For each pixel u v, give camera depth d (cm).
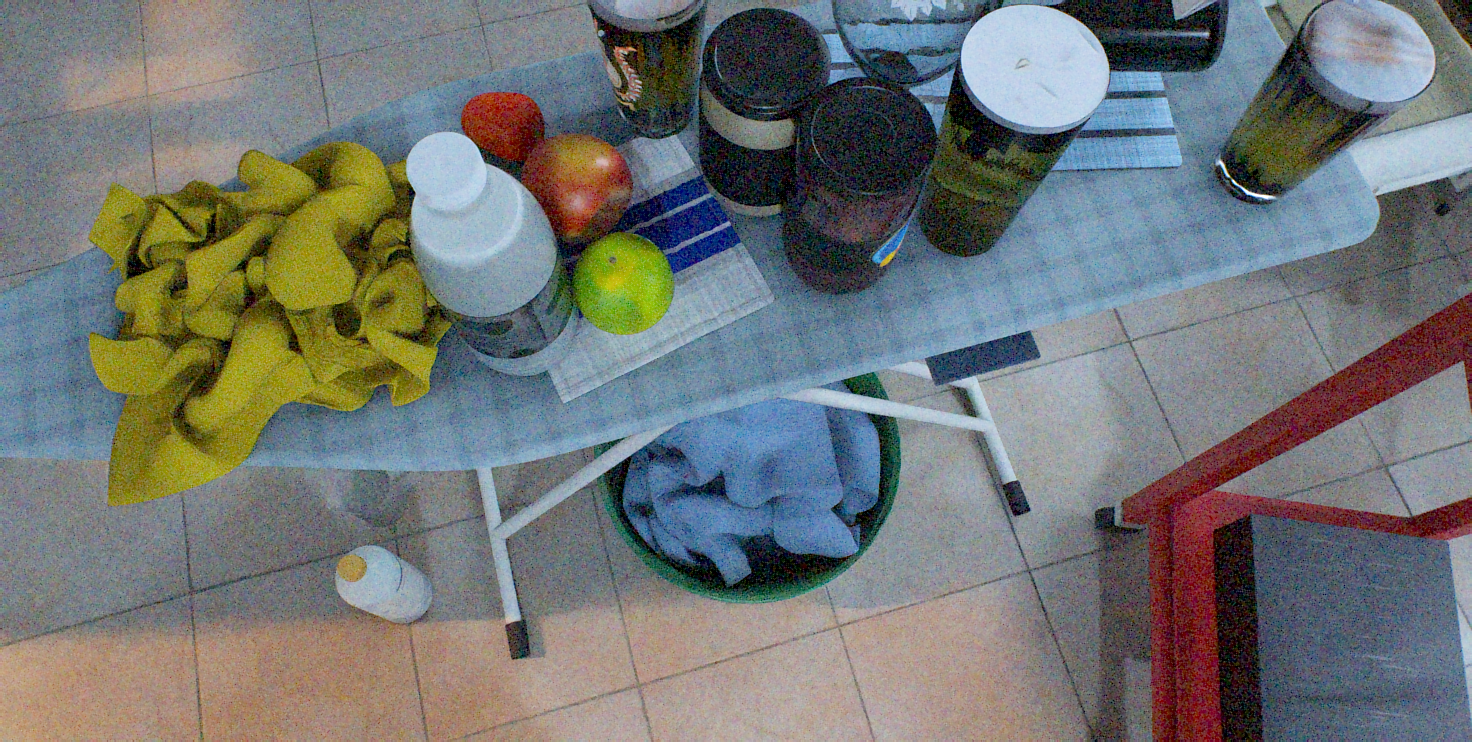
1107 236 76.0
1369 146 81.8
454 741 142.1
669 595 150.1
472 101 74.6
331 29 187.3
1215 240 76.0
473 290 56.7
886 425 147.5
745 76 63.6
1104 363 165.1
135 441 68.6
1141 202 77.1
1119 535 154.6
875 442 146.6
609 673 145.8
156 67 183.5
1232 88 81.2
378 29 187.4
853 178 59.6
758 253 74.9
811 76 63.7
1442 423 162.2
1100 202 77.0
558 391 70.5
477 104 74.1
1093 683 146.5
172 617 147.7
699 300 73.3
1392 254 173.5
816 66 64.0
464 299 57.5
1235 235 76.2
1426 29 84.3
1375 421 162.1
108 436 68.9
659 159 77.5
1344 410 97.6
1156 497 135.4
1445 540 132.4
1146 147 78.8
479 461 69.0
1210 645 127.3
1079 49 59.3
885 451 147.5
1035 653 147.9
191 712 142.9
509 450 69.1
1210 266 75.2
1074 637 148.8
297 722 142.7
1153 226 76.3
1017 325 73.4
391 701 143.9
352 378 69.7
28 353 71.0
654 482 141.1
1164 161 78.4
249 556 151.2
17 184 174.0
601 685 145.2
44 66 183.1
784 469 138.0
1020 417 161.4
